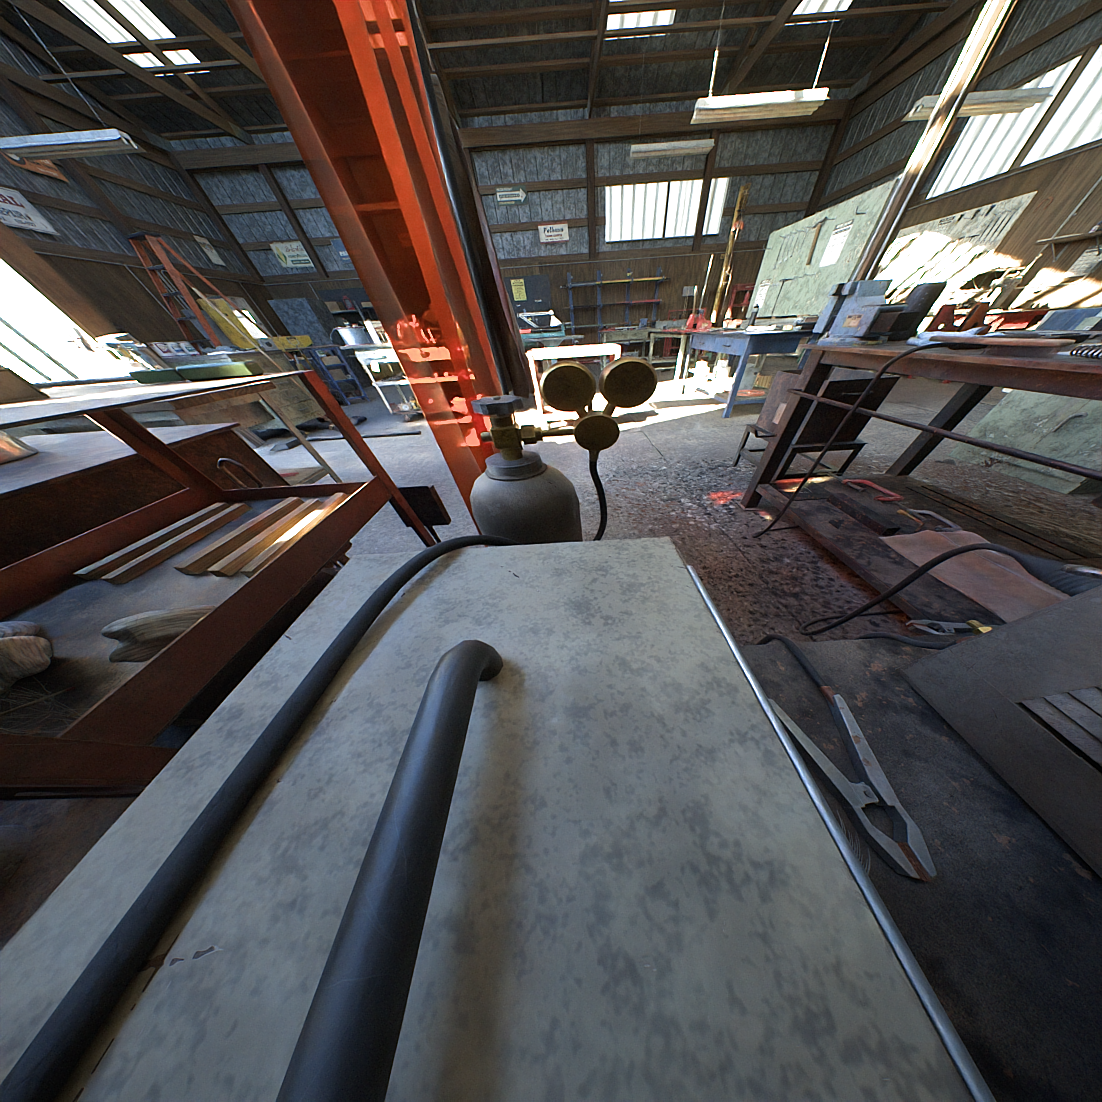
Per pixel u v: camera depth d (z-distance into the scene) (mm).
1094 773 283
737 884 106
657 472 2112
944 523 1159
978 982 258
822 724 425
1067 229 3178
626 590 226
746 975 91
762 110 3087
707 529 1511
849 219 2232
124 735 246
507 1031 86
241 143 5462
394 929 78
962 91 1592
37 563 424
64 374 2531
